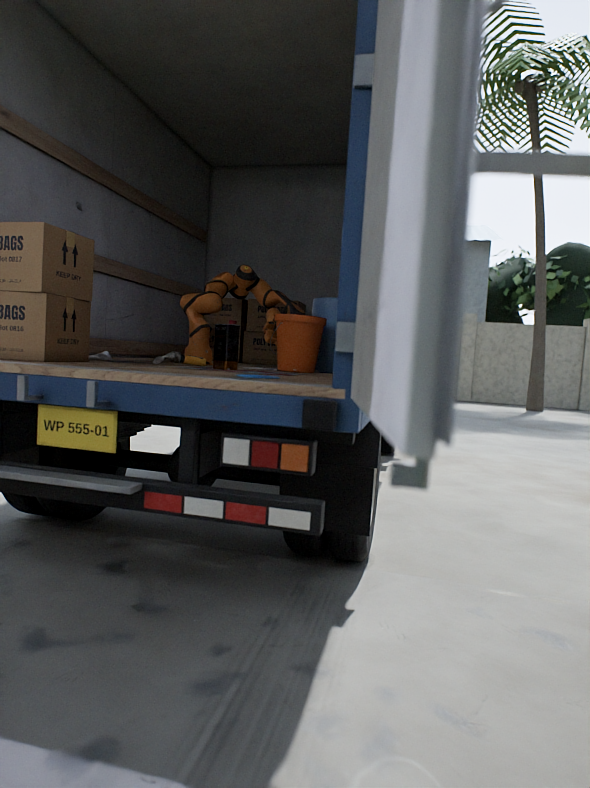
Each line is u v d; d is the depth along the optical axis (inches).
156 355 155.06
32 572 82.91
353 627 72.24
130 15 102.82
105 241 127.63
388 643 68.71
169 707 53.79
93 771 45.14
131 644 64.69
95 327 126.34
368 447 81.18
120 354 137.72
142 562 89.44
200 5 98.50
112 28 107.43
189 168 168.17
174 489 63.66
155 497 64.17
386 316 31.85
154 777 44.92
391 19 40.33
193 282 177.44
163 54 115.76
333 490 81.56
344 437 65.83
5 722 50.23
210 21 103.10
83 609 72.43
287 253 179.73
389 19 41.86
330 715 54.14
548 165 26.68
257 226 181.61
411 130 26.91
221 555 94.73
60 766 45.45
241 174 182.05
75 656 61.49
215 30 105.89
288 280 180.06
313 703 55.85
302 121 144.37
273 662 62.82
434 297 22.72
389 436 27.52
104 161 124.85
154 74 124.50
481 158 27.02
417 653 66.77
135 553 93.13
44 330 77.53
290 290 180.06
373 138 49.51
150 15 102.43
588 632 75.06
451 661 65.46
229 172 182.96
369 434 81.66
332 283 176.83
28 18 98.90
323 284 177.50
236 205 182.92
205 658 62.75
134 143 136.62
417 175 24.26
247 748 48.89
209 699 55.42
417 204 23.76
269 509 61.07
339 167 174.65
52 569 84.46
